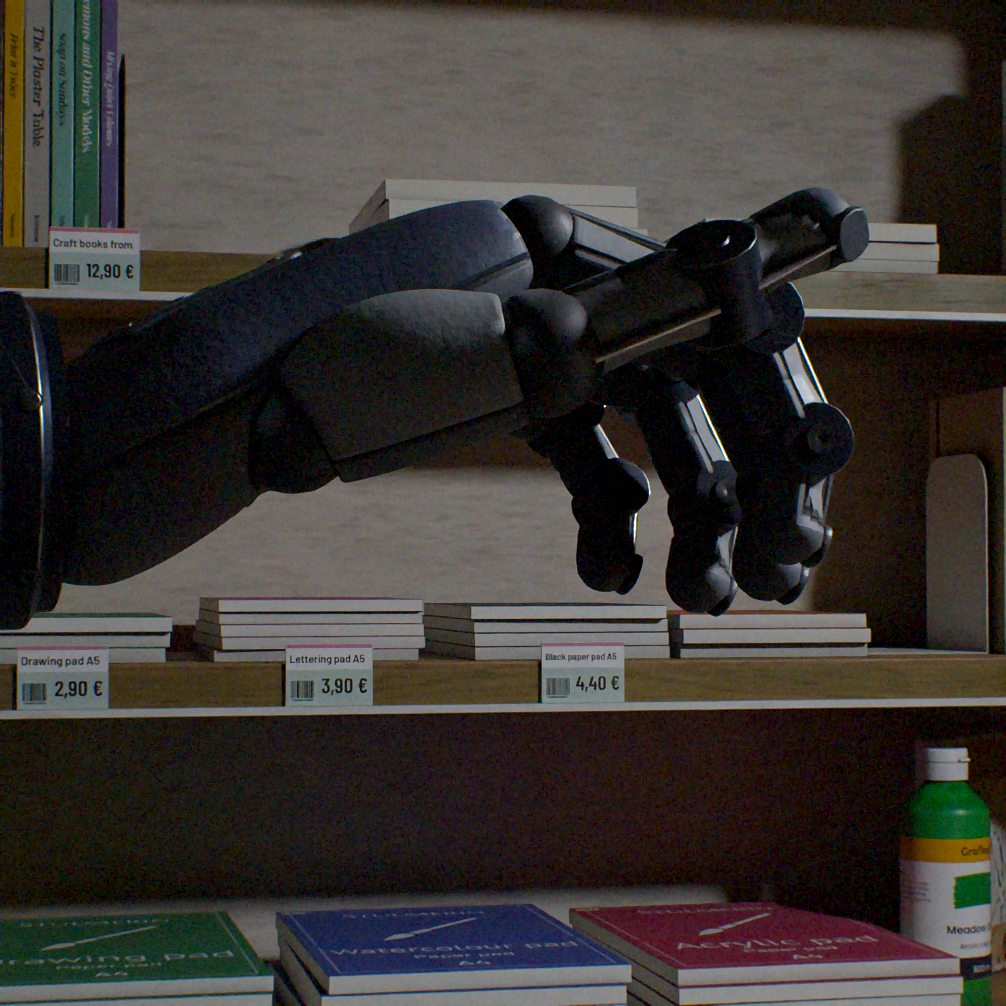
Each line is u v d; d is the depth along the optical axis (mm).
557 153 1951
